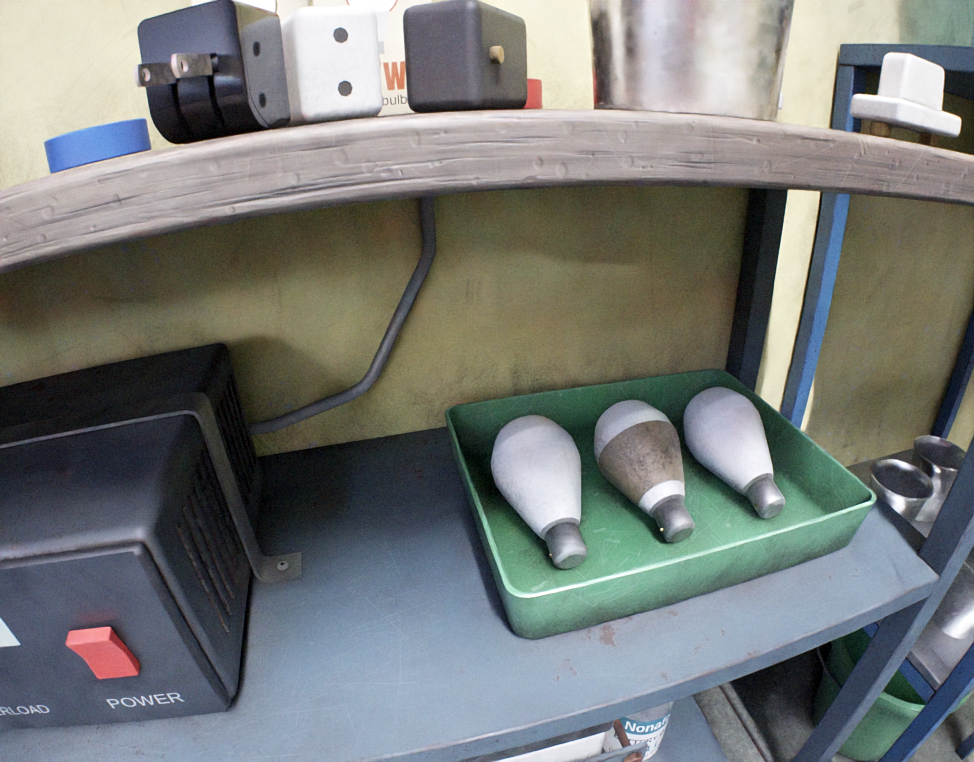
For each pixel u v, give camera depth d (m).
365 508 0.402
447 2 0.170
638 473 0.363
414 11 0.174
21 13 0.246
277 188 0.106
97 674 0.207
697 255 0.476
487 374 0.486
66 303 0.356
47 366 0.374
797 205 0.473
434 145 0.110
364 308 0.428
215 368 0.324
